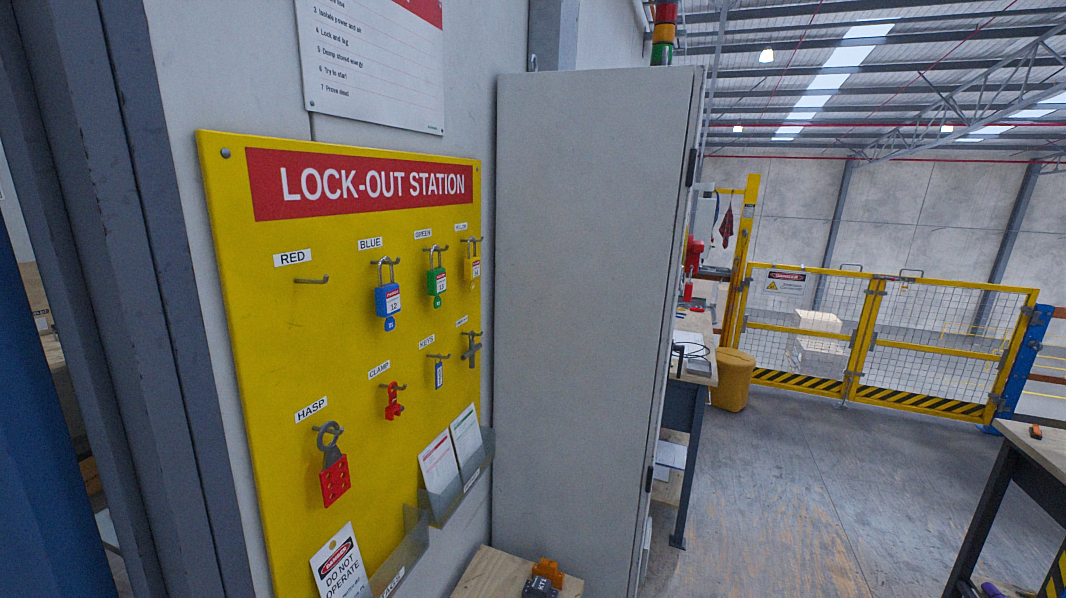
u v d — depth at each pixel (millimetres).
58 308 369
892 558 2021
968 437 3052
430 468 835
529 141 917
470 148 868
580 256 941
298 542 559
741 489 2441
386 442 710
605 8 1738
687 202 839
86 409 397
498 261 1015
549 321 1007
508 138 932
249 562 508
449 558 1028
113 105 336
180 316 400
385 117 620
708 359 1977
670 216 855
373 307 636
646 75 807
